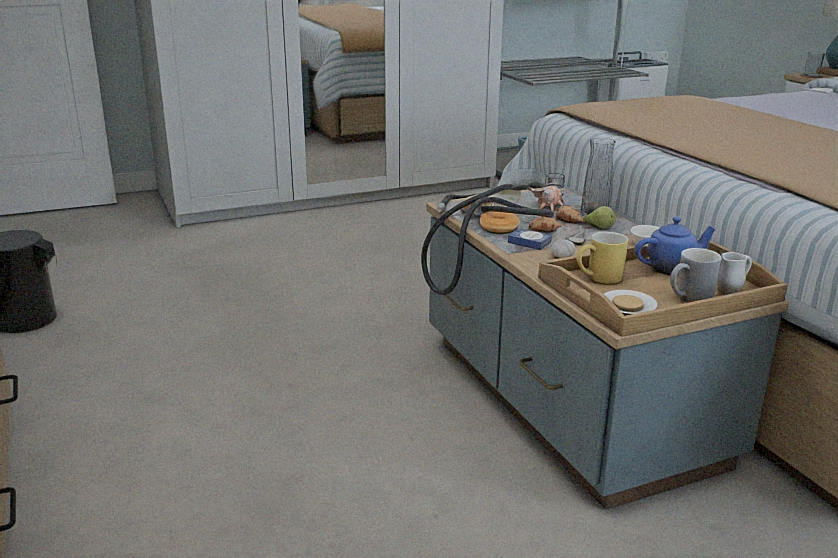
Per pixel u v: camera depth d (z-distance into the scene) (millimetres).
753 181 1945
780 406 1871
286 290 2855
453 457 1974
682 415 1753
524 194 2399
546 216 2100
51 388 2250
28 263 2490
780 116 2511
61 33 3356
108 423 2096
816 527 1755
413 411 2158
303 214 3591
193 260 3100
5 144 3433
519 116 4568
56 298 2782
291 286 2886
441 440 2038
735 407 1816
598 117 2500
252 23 3223
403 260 3114
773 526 1757
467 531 1735
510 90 4483
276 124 3407
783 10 4136
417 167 3754
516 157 2708
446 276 2281
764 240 1818
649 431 1729
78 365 2367
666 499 1836
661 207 2110
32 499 1821
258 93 3335
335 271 3012
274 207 3595
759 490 1868
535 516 1781
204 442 2023
